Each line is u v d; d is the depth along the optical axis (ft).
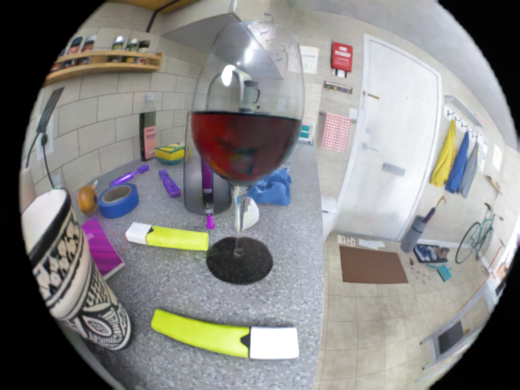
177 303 0.385
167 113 1.835
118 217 0.648
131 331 0.211
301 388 0.184
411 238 4.471
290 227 0.845
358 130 4.223
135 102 1.238
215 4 0.811
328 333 2.426
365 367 1.438
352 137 4.388
